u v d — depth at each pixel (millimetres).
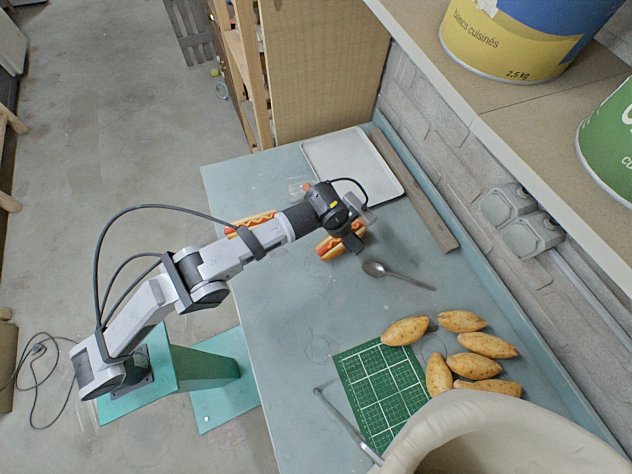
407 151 813
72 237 1706
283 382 584
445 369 555
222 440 1258
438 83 314
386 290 676
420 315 609
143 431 1270
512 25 260
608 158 227
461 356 567
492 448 253
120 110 2213
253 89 926
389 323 641
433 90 672
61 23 2759
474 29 284
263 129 1081
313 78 756
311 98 809
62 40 2630
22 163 1959
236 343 1431
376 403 566
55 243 1686
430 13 355
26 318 1487
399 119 835
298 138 925
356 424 553
